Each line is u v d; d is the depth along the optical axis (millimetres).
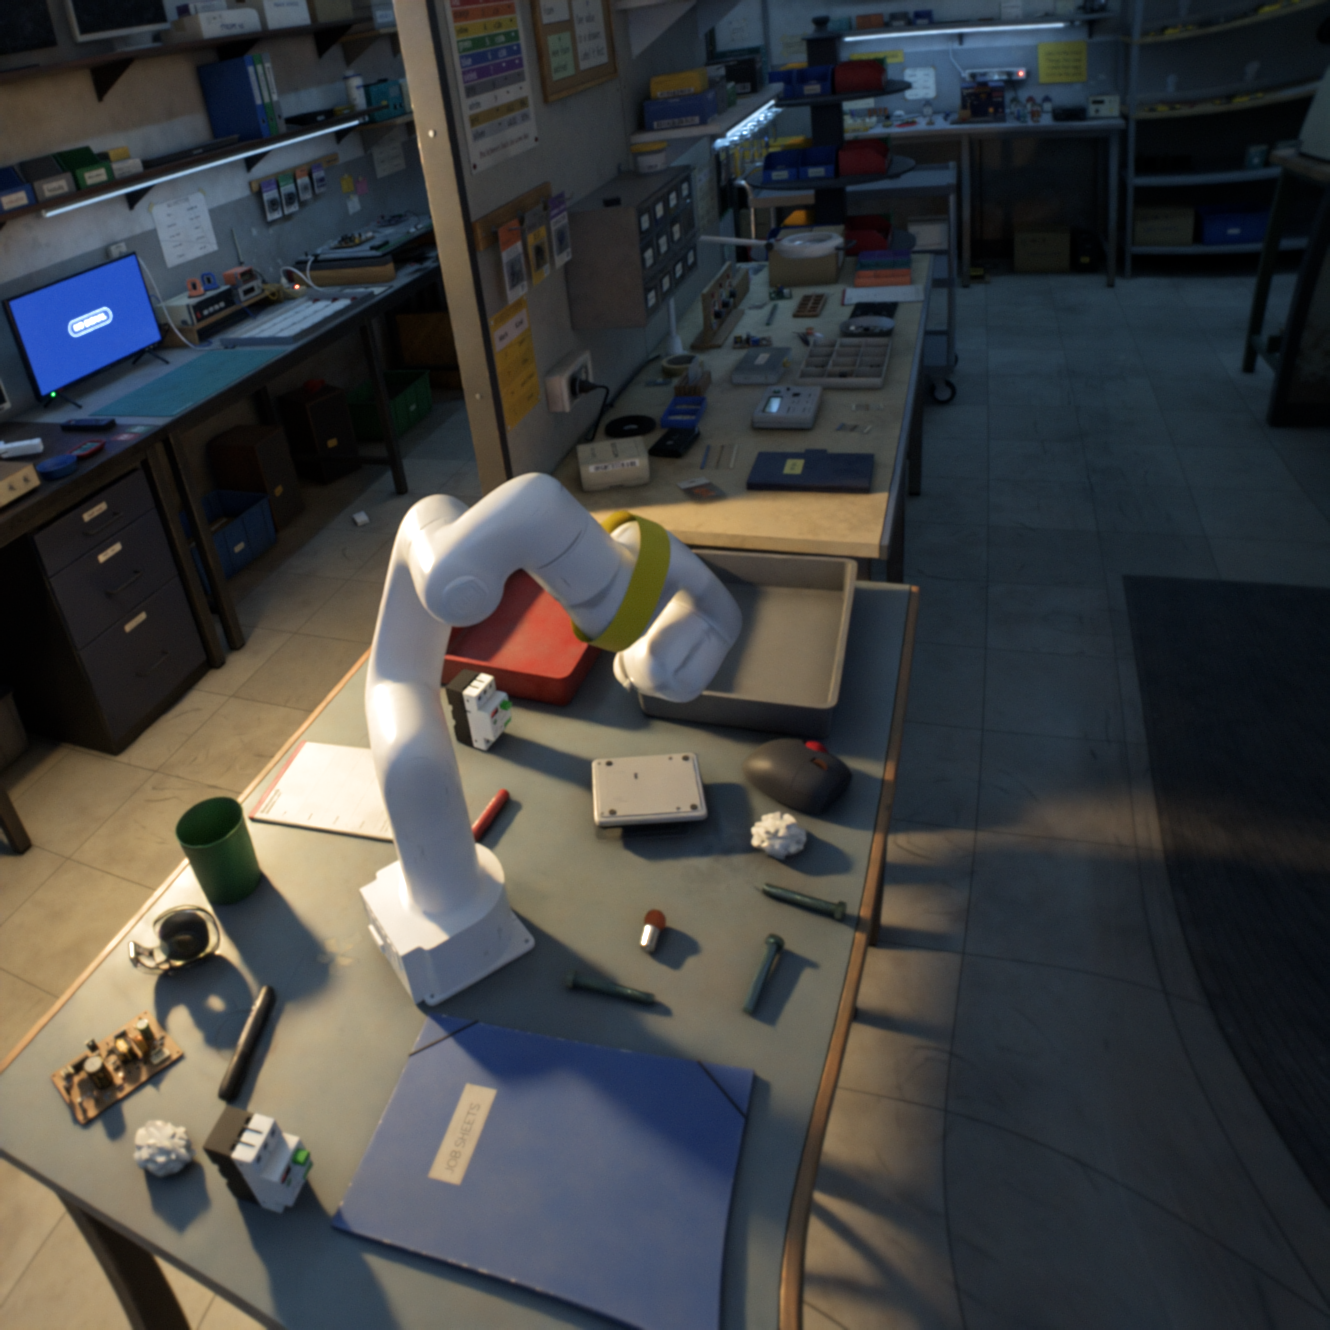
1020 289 4913
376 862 1159
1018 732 2155
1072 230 5215
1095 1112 1383
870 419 1939
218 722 2762
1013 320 4525
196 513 2891
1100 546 2739
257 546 3659
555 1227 727
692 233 2274
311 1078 909
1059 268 5048
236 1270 739
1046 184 5179
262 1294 720
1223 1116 1383
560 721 1332
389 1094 881
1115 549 2708
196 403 2860
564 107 1962
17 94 3030
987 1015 1545
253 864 1147
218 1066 935
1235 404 3347
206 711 2821
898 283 2687
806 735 1214
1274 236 3337
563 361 1984
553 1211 740
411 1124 840
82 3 3058
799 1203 713
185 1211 790
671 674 911
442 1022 937
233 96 3708
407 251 4448
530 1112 832
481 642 1534
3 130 2995
